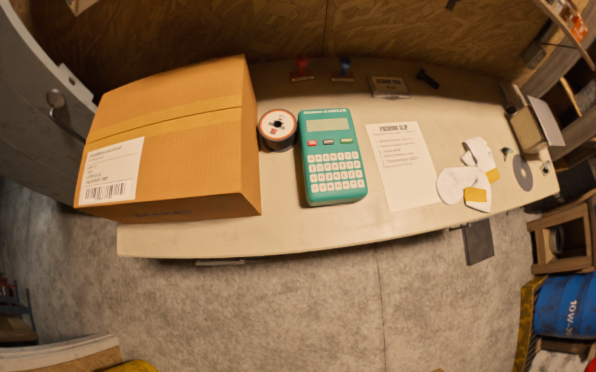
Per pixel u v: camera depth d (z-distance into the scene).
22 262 1.066
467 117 0.489
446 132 0.471
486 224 1.254
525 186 0.426
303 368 1.042
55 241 1.213
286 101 0.489
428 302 1.152
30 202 1.320
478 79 0.547
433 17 0.387
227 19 0.392
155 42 0.393
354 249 1.272
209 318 1.133
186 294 1.174
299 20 0.423
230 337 1.100
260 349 1.081
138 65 0.440
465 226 0.624
